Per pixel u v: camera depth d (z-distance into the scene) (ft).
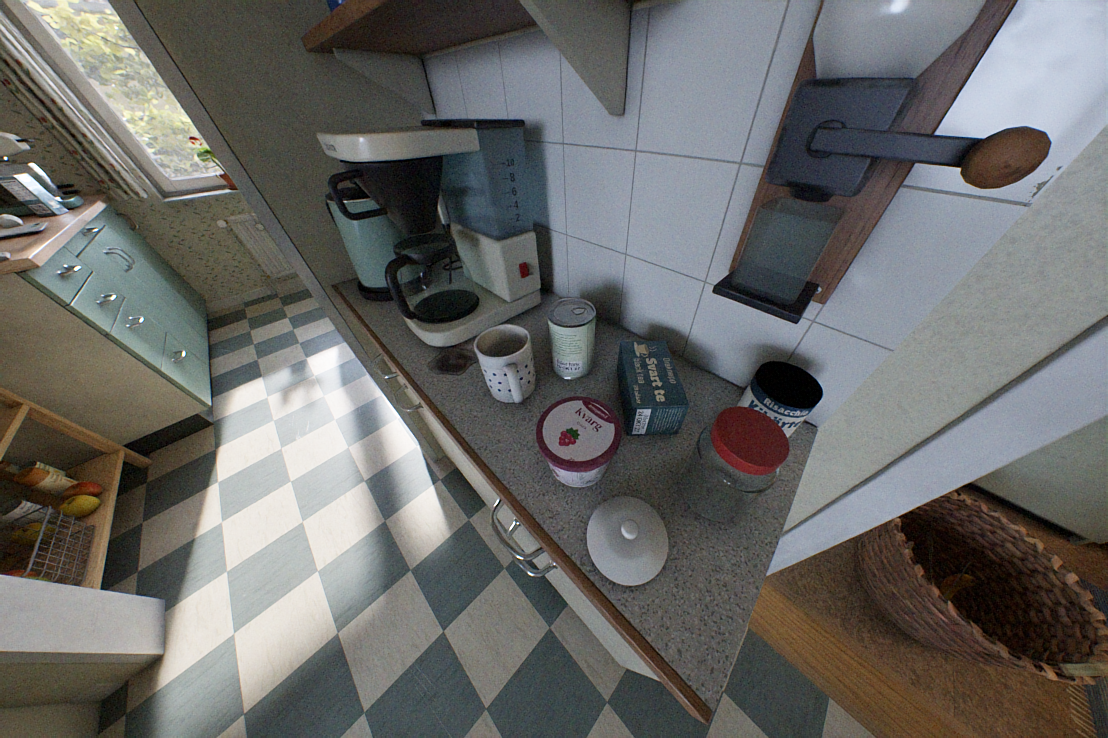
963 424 0.933
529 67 1.408
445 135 1.173
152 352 4.066
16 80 4.187
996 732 2.338
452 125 1.348
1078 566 3.267
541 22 0.838
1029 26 0.552
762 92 0.893
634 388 1.229
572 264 1.956
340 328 2.583
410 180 1.238
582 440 1.020
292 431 4.672
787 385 1.203
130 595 2.709
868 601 3.073
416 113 2.256
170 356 4.411
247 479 4.032
